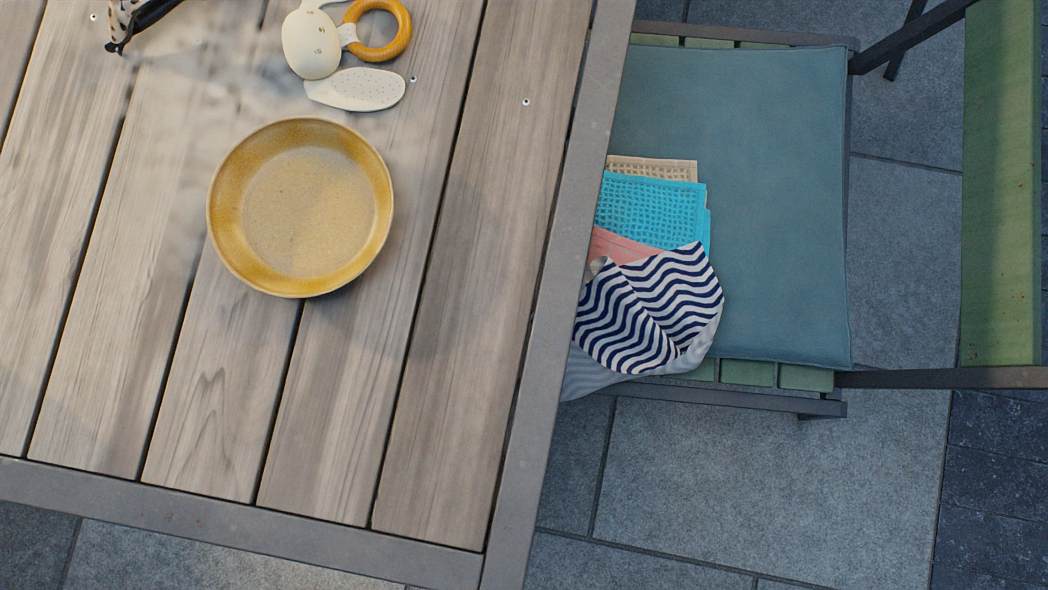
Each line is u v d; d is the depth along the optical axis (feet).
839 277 2.680
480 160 1.922
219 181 1.845
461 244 1.891
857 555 4.112
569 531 4.142
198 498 1.808
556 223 1.897
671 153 2.697
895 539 4.123
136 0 1.825
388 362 1.852
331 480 1.812
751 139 2.715
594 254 2.564
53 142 1.937
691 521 4.143
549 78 1.952
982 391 4.239
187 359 1.855
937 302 4.308
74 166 1.927
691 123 2.714
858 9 4.566
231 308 1.872
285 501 1.806
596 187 1.910
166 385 1.848
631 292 2.503
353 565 1.782
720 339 2.652
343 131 1.863
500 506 1.799
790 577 4.098
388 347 1.857
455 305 1.869
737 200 2.679
